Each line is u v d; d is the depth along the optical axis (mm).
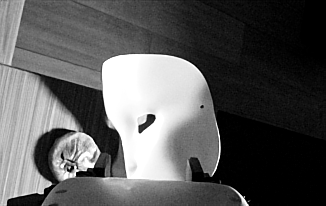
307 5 1981
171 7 1485
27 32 1162
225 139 1641
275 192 1833
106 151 448
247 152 1721
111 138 453
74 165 411
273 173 1829
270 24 1832
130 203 180
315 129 2040
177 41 1500
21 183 392
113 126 454
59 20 1222
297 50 1955
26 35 1161
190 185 218
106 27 1319
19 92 391
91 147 423
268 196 1803
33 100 400
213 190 212
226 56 1657
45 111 407
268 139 1810
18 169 390
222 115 1635
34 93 400
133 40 1382
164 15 1465
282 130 1872
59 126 416
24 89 394
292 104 1926
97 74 1298
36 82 402
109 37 1326
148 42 1420
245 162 1716
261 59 1791
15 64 1141
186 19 1528
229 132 1656
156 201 184
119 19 1349
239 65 1704
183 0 1520
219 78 1631
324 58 2097
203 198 196
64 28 1231
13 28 684
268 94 1818
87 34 1278
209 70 1598
